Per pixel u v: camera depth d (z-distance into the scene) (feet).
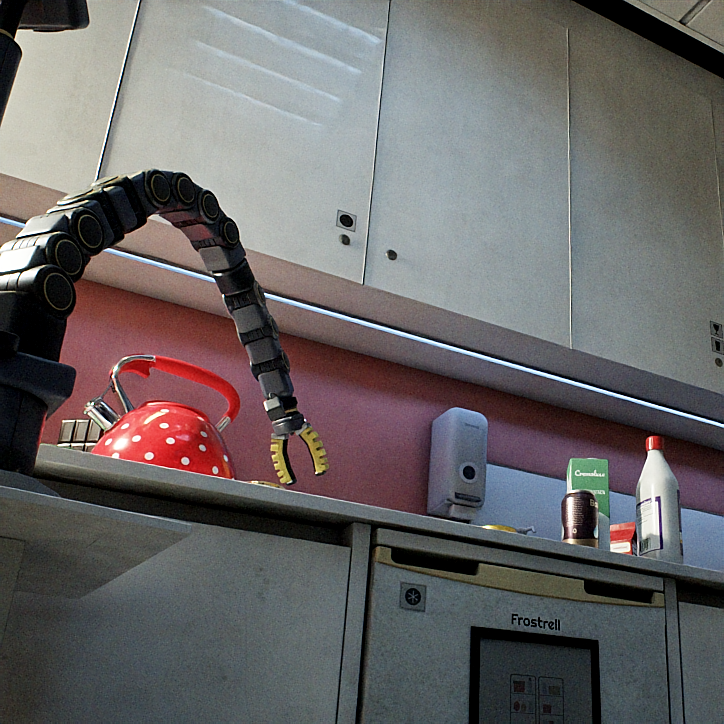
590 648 5.332
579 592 5.432
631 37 9.262
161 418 4.886
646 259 8.189
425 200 7.095
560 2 8.857
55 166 5.653
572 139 8.223
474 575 5.166
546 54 8.438
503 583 5.185
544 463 8.184
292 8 7.060
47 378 3.490
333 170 6.737
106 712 3.987
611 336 7.635
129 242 6.222
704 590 6.170
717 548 8.848
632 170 8.510
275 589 4.550
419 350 7.546
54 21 4.138
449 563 5.203
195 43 6.491
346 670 4.596
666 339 7.968
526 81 8.169
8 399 3.413
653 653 5.567
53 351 3.618
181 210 4.644
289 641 4.499
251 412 6.918
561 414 8.479
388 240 6.780
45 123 5.714
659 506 6.075
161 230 6.110
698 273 8.496
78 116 5.844
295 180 6.535
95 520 3.124
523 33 8.371
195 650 4.261
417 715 4.666
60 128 5.754
